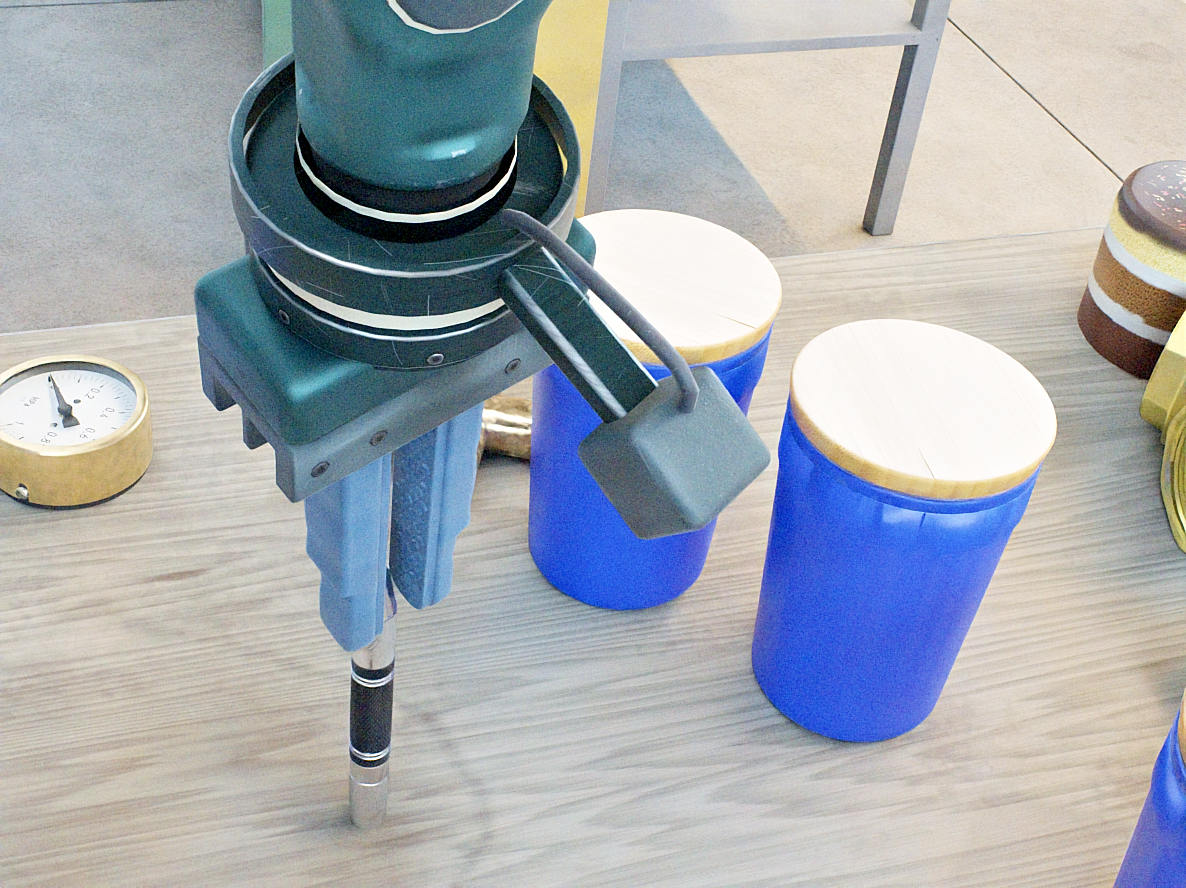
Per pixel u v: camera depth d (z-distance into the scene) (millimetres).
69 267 2158
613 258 574
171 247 2218
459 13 279
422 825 542
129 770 547
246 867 523
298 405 338
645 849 544
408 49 285
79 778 543
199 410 695
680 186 2481
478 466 667
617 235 586
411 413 370
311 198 372
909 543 516
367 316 329
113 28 2687
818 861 547
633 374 321
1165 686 627
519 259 323
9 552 619
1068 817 573
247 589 617
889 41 2220
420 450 420
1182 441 692
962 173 2602
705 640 621
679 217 600
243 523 644
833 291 815
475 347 342
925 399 528
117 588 610
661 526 316
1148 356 776
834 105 2738
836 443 507
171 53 2641
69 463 624
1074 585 666
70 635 590
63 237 2210
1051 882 550
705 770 572
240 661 589
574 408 567
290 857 527
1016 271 848
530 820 548
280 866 524
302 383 337
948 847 557
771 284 571
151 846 525
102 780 543
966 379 539
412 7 274
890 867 548
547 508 608
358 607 448
